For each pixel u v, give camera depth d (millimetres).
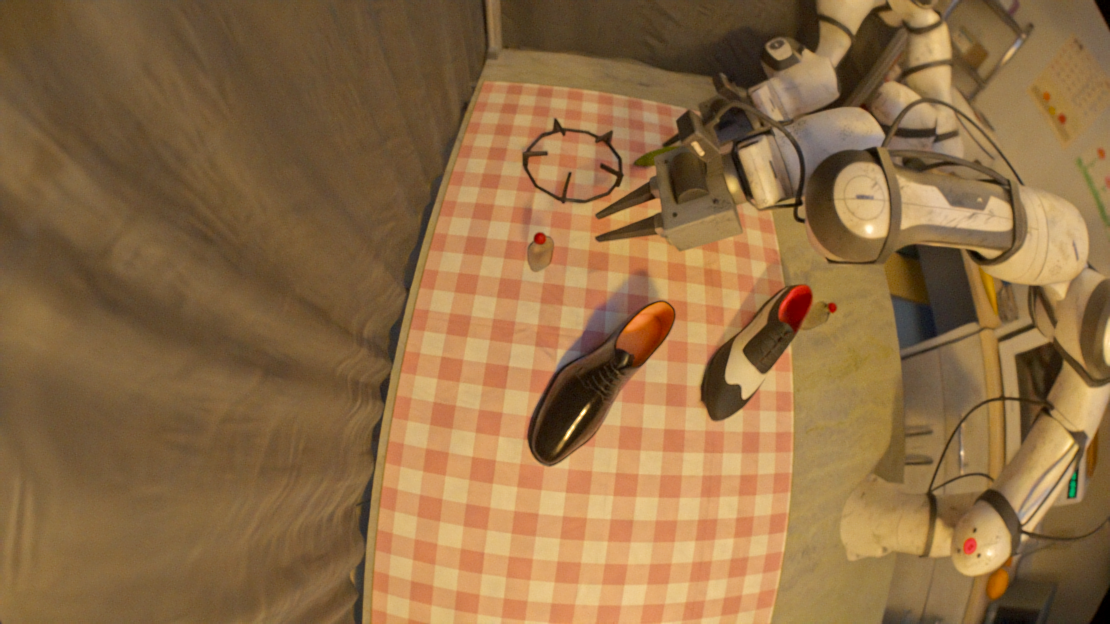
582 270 634
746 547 480
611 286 626
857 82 686
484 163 706
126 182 109
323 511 379
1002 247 145
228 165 196
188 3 99
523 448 532
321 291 374
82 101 60
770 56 493
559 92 792
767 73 539
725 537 487
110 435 103
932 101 212
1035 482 122
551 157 717
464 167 701
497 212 667
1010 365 431
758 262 658
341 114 332
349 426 447
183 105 135
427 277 618
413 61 450
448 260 630
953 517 264
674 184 410
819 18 457
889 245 210
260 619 201
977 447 482
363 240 433
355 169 401
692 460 532
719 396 519
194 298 187
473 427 539
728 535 488
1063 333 112
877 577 433
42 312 58
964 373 589
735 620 431
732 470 526
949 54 298
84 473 75
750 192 366
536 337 591
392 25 368
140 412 134
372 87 386
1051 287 127
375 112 415
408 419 537
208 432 198
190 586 142
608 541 486
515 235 652
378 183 458
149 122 117
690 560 475
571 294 618
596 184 698
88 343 92
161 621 95
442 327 589
